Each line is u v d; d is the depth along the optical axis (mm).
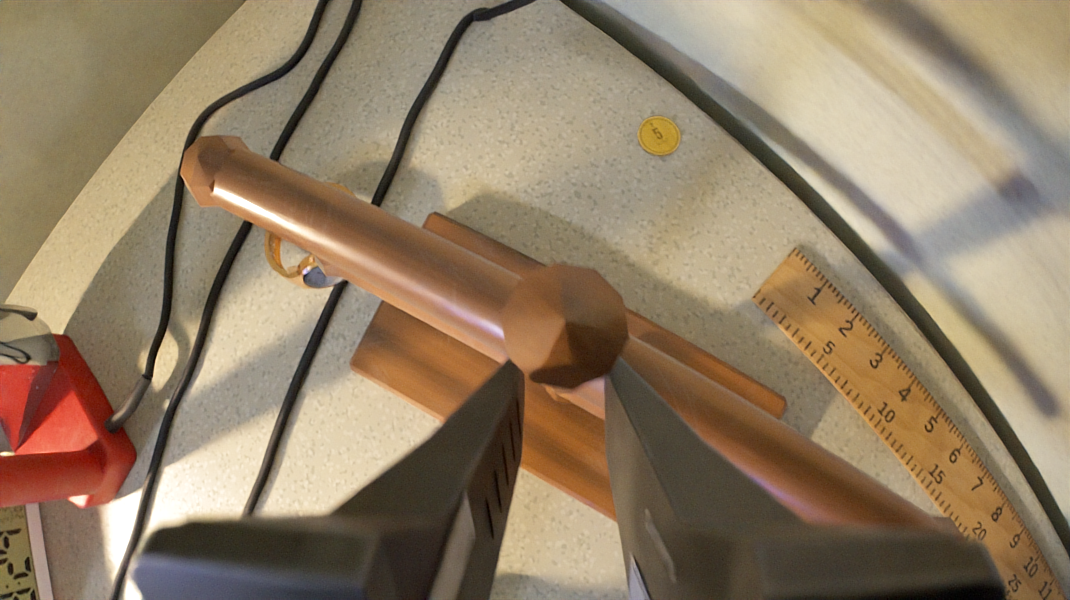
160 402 379
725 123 327
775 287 293
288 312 360
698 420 121
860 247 301
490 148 336
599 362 105
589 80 324
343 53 359
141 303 386
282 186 145
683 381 124
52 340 365
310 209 143
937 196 212
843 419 287
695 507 71
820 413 290
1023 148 146
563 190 325
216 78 381
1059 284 169
